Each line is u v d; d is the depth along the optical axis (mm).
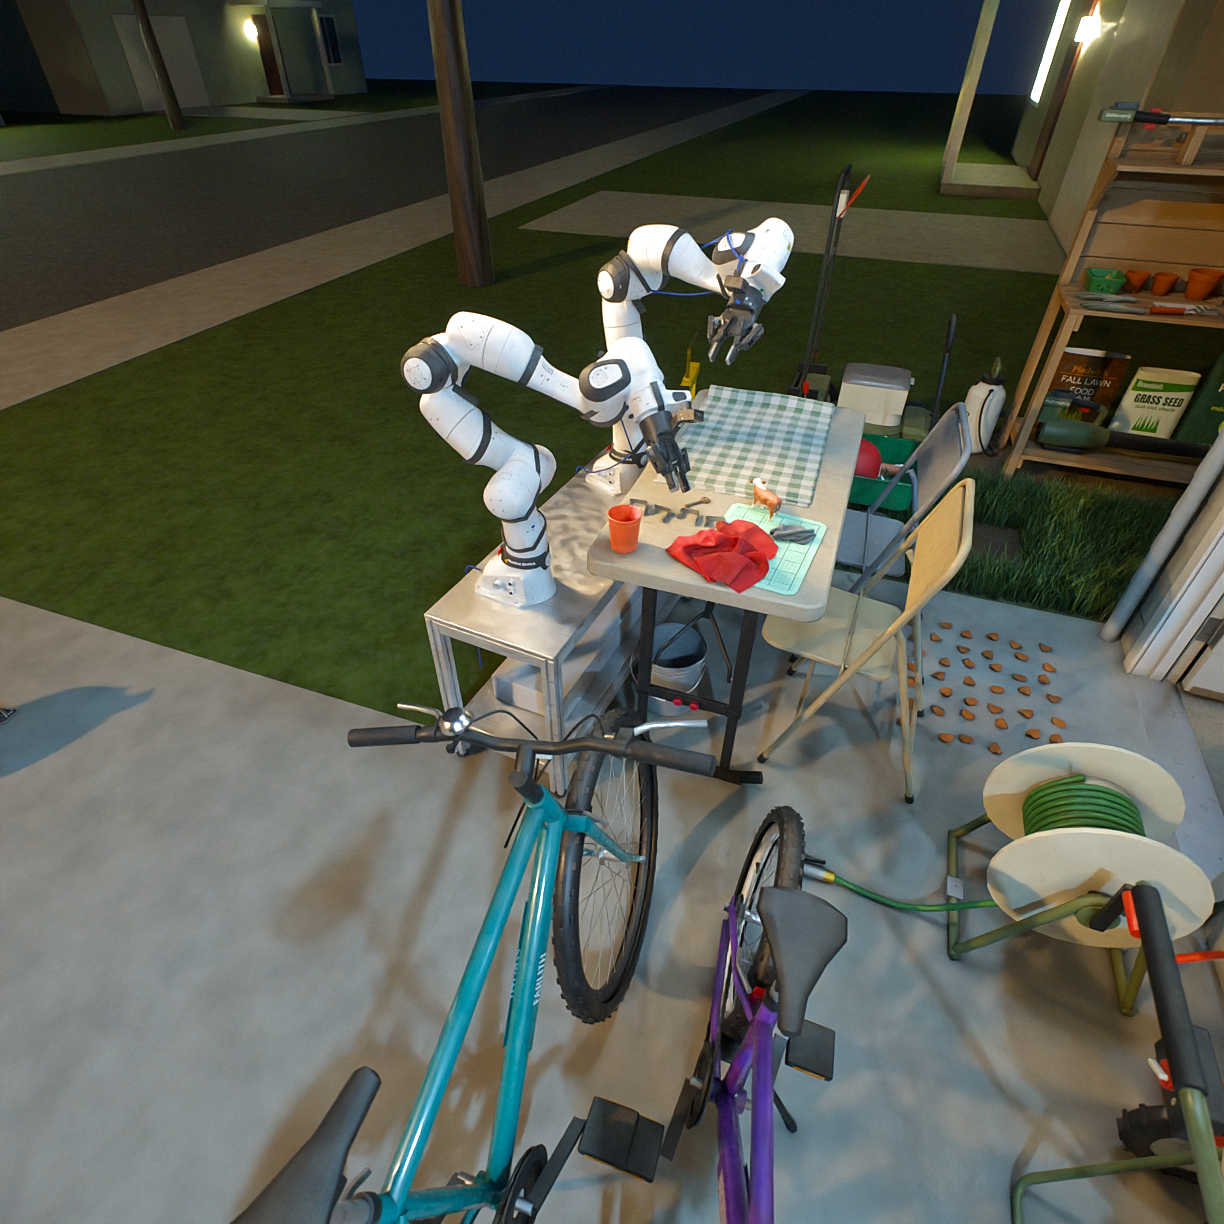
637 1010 1646
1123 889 1383
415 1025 1619
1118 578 2827
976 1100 1510
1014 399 3759
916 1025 1624
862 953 1751
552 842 1206
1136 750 2256
